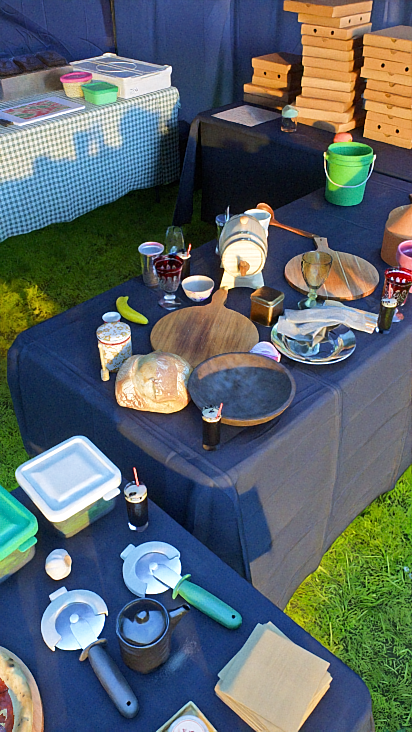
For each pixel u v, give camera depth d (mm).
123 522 1198
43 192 3396
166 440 1376
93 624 1021
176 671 970
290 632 1021
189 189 3547
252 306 1728
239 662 936
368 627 1799
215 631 1022
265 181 3218
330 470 1642
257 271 1823
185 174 3501
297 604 1857
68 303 3205
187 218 3637
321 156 2892
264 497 1427
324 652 994
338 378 1549
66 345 1663
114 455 1509
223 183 3454
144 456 1405
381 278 1947
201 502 1294
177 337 1663
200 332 1682
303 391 1510
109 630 1024
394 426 1937
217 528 1335
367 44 2869
